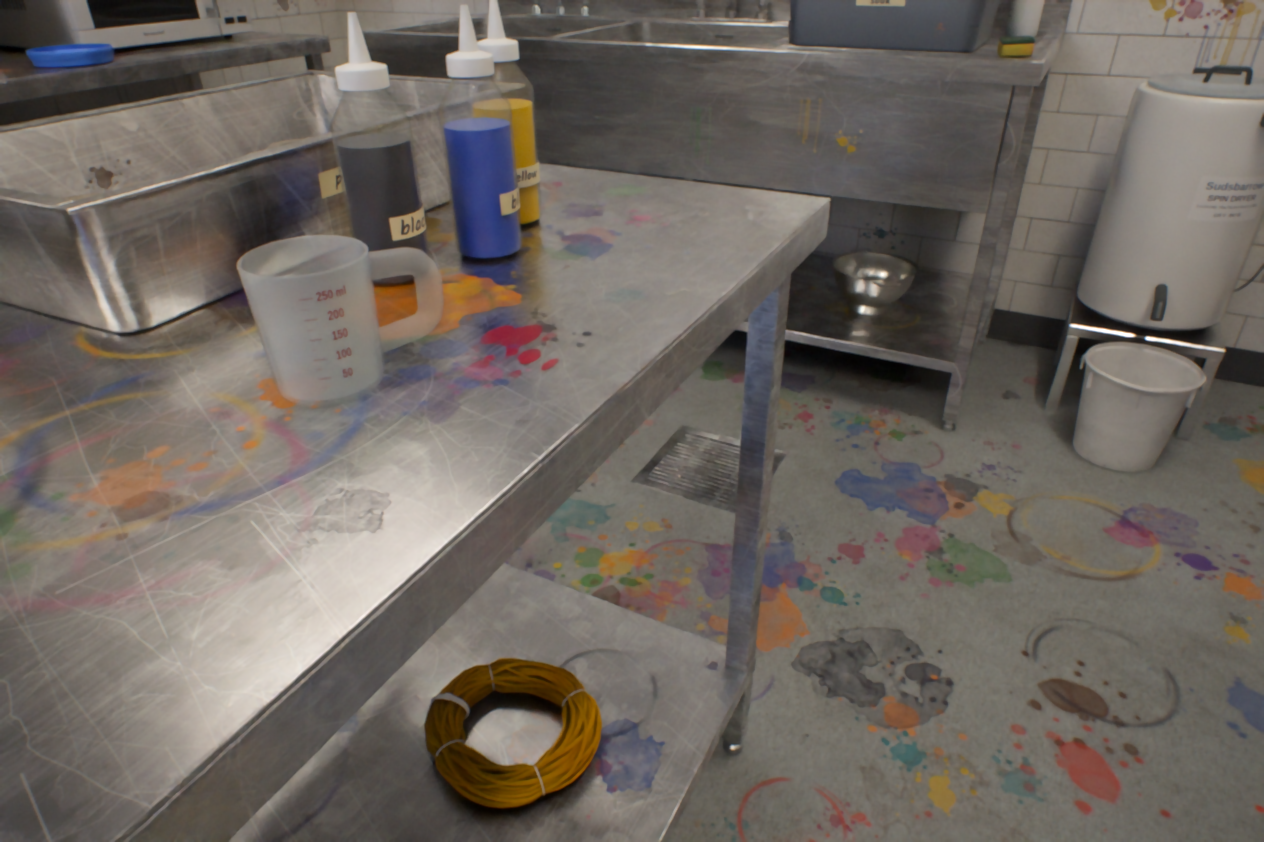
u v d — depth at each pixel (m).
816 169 1.974
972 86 1.734
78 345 0.574
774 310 0.904
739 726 1.265
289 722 0.315
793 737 1.336
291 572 0.364
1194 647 1.489
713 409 2.261
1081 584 1.636
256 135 0.962
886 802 1.233
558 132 2.269
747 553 1.091
